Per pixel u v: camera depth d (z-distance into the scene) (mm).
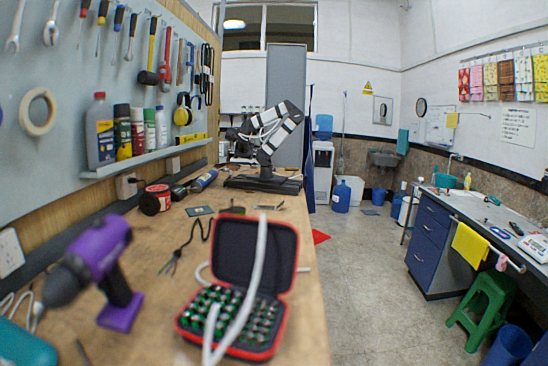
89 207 631
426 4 2037
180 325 318
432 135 2482
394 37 3080
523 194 1051
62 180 488
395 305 1482
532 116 902
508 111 1168
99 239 243
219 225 454
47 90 348
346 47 3242
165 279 483
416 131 2721
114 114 651
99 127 549
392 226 2859
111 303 284
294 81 1632
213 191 1139
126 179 784
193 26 1228
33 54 295
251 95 3607
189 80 1288
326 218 3096
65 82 437
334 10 3059
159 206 711
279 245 431
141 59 782
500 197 1325
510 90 1078
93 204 652
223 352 297
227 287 423
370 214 3227
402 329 1245
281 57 1585
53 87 398
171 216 824
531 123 925
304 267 565
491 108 1386
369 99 3455
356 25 3102
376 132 3597
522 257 584
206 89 1474
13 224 326
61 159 477
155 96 951
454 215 1238
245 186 1182
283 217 865
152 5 735
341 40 3214
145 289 439
